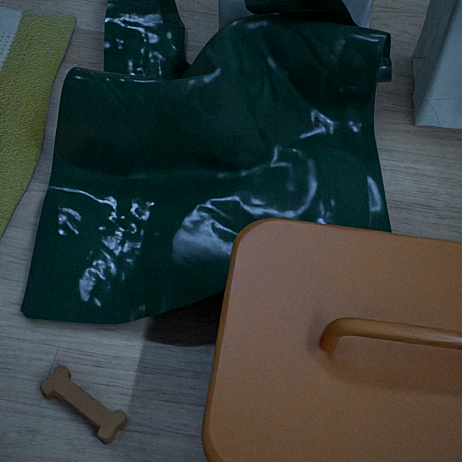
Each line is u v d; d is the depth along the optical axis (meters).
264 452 0.389
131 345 0.517
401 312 0.437
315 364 0.418
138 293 0.526
